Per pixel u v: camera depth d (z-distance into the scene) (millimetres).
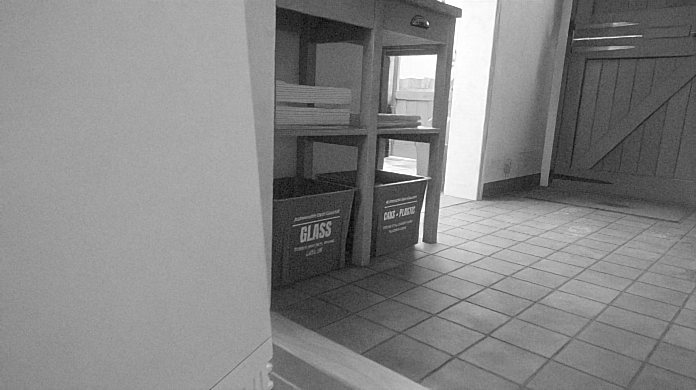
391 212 1760
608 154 3368
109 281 467
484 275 1626
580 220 2540
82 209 433
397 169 4194
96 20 422
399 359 1062
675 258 1942
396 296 1408
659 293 1547
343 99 1509
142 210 489
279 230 1373
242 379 677
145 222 494
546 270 1710
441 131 1877
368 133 1558
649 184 3205
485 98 2822
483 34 2788
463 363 1060
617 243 2121
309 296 1377
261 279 685
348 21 1413
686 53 3003
